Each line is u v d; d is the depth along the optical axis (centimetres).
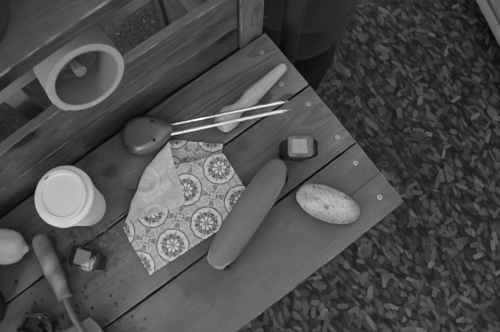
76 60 47.6
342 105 172.0
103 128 77.3
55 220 65.4
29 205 77.9
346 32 178.4
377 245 161.1
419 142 169.2
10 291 74.8
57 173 66.4
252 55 83.9
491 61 176.6
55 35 36.7
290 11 83.6
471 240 161.5
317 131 81.0
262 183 72.2
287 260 76.3
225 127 77.6
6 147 62.5
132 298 74.8
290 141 74.6
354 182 79.1
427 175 166.5
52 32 36.7
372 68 175.3
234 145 80.3
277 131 80.9
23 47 36.4
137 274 75.7
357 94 173.0
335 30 130.3
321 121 81.3
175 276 76.8
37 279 75.4
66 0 37.3
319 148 80.3
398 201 78.5
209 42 75.9
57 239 76.8
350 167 79.7
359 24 179.2
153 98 80.3
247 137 80.7
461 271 159.3
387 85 173.8
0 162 64.0
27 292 74.8
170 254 76.1
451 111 171.9
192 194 78.3
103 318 74.1
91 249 70.7
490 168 167.3
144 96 77.4
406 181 166.1
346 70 174.6
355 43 177.4
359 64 175.4
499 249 160.9
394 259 160.0
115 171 79.3
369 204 78.3
